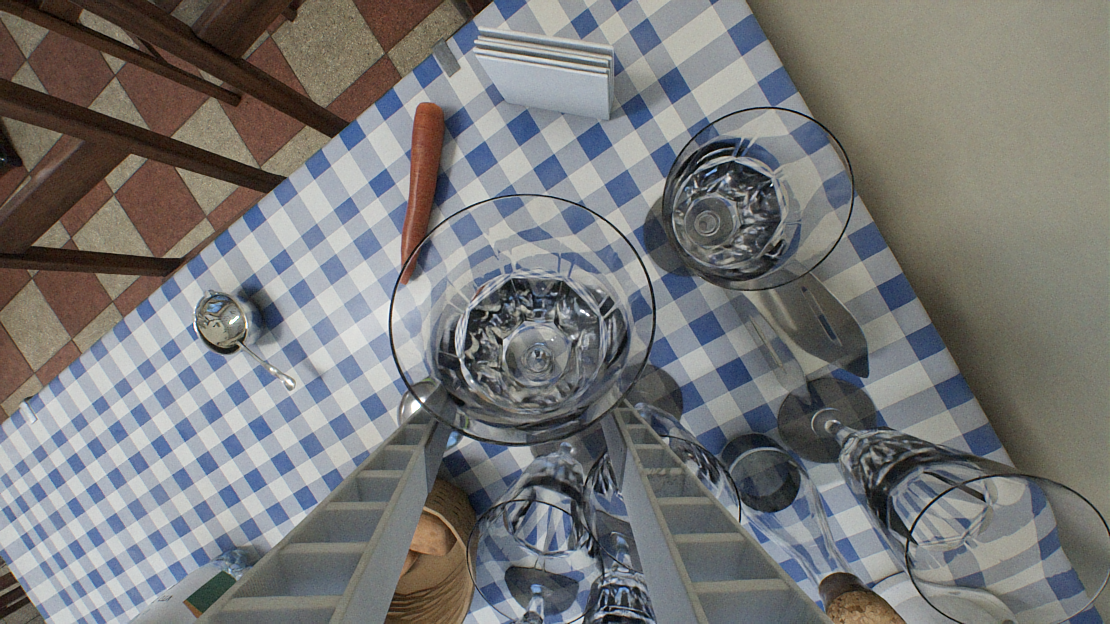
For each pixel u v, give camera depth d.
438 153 0.325
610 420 0.123
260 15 0.450
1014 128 0.241
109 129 0.479
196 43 0.434
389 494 0.090
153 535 0.467
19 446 0.486
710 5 0.288
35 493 0.493
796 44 0.369
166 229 1.304
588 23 0.305
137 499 0.463
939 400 0.299
